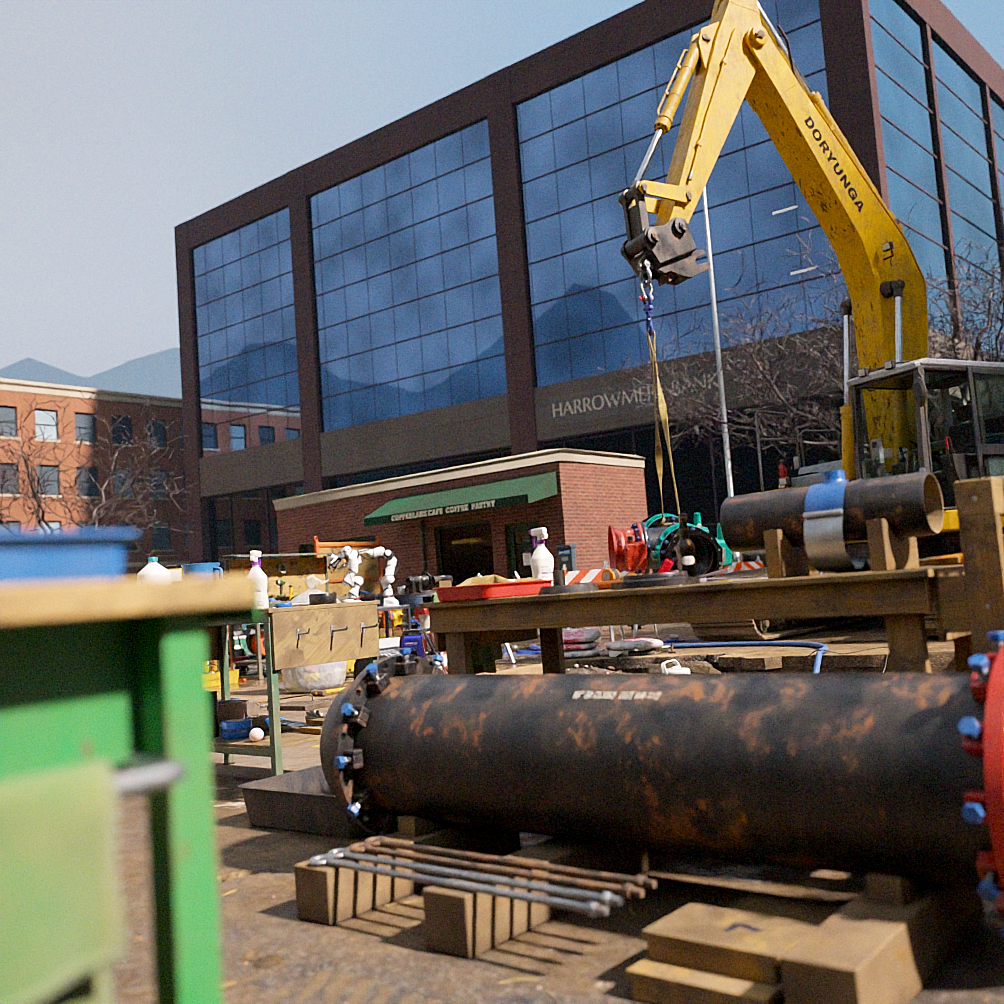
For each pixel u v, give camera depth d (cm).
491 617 338.7
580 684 267.8
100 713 91.7
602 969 216.1
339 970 227.0
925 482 279.5
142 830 390.9
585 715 255.9
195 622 93.8
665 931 204.4
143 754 94.4
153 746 91.9
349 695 307.2
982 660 197.2
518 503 1929.9
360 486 2354.4
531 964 222.0
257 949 245.0
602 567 2059.6
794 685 229.3
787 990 178.7
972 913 223.2
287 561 1278.2
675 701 242.9
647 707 246.2
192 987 89.3
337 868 262.1
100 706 91.8
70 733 89.4
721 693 237.7
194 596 90.9
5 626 86.2
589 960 221.8
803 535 289.8
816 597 265.9
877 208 1289.2
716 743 228.7
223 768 529.0
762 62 1222.4
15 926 68.2
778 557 287.8
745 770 222.4
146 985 226.7
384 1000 207.9
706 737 231.0
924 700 206.7
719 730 229.8
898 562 274.9
